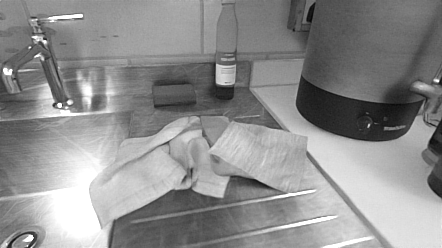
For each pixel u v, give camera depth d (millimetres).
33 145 575
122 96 661
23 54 440
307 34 724
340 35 437
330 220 331
